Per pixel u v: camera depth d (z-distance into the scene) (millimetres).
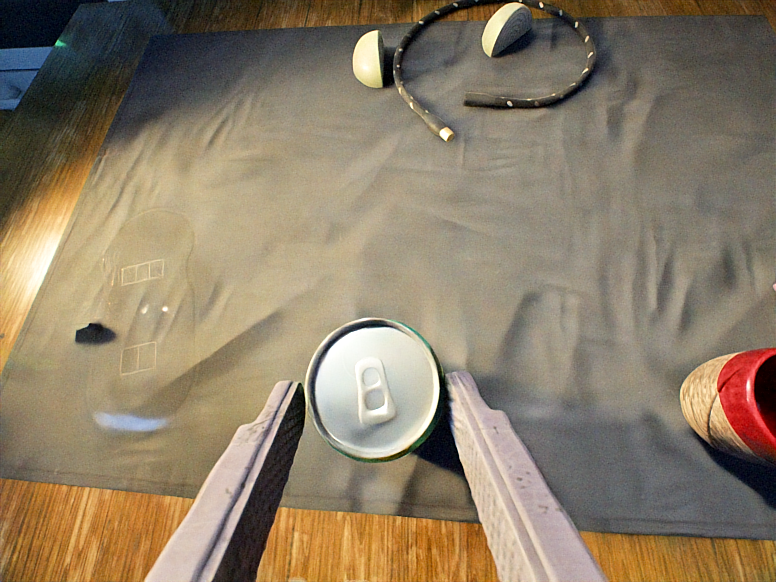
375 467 230
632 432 227
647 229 280
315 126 348
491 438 106
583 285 267
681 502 210
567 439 228
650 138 314
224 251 301
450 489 222
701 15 370
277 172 329
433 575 207
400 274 281
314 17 416
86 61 418
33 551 226
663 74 342
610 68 350
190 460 240
